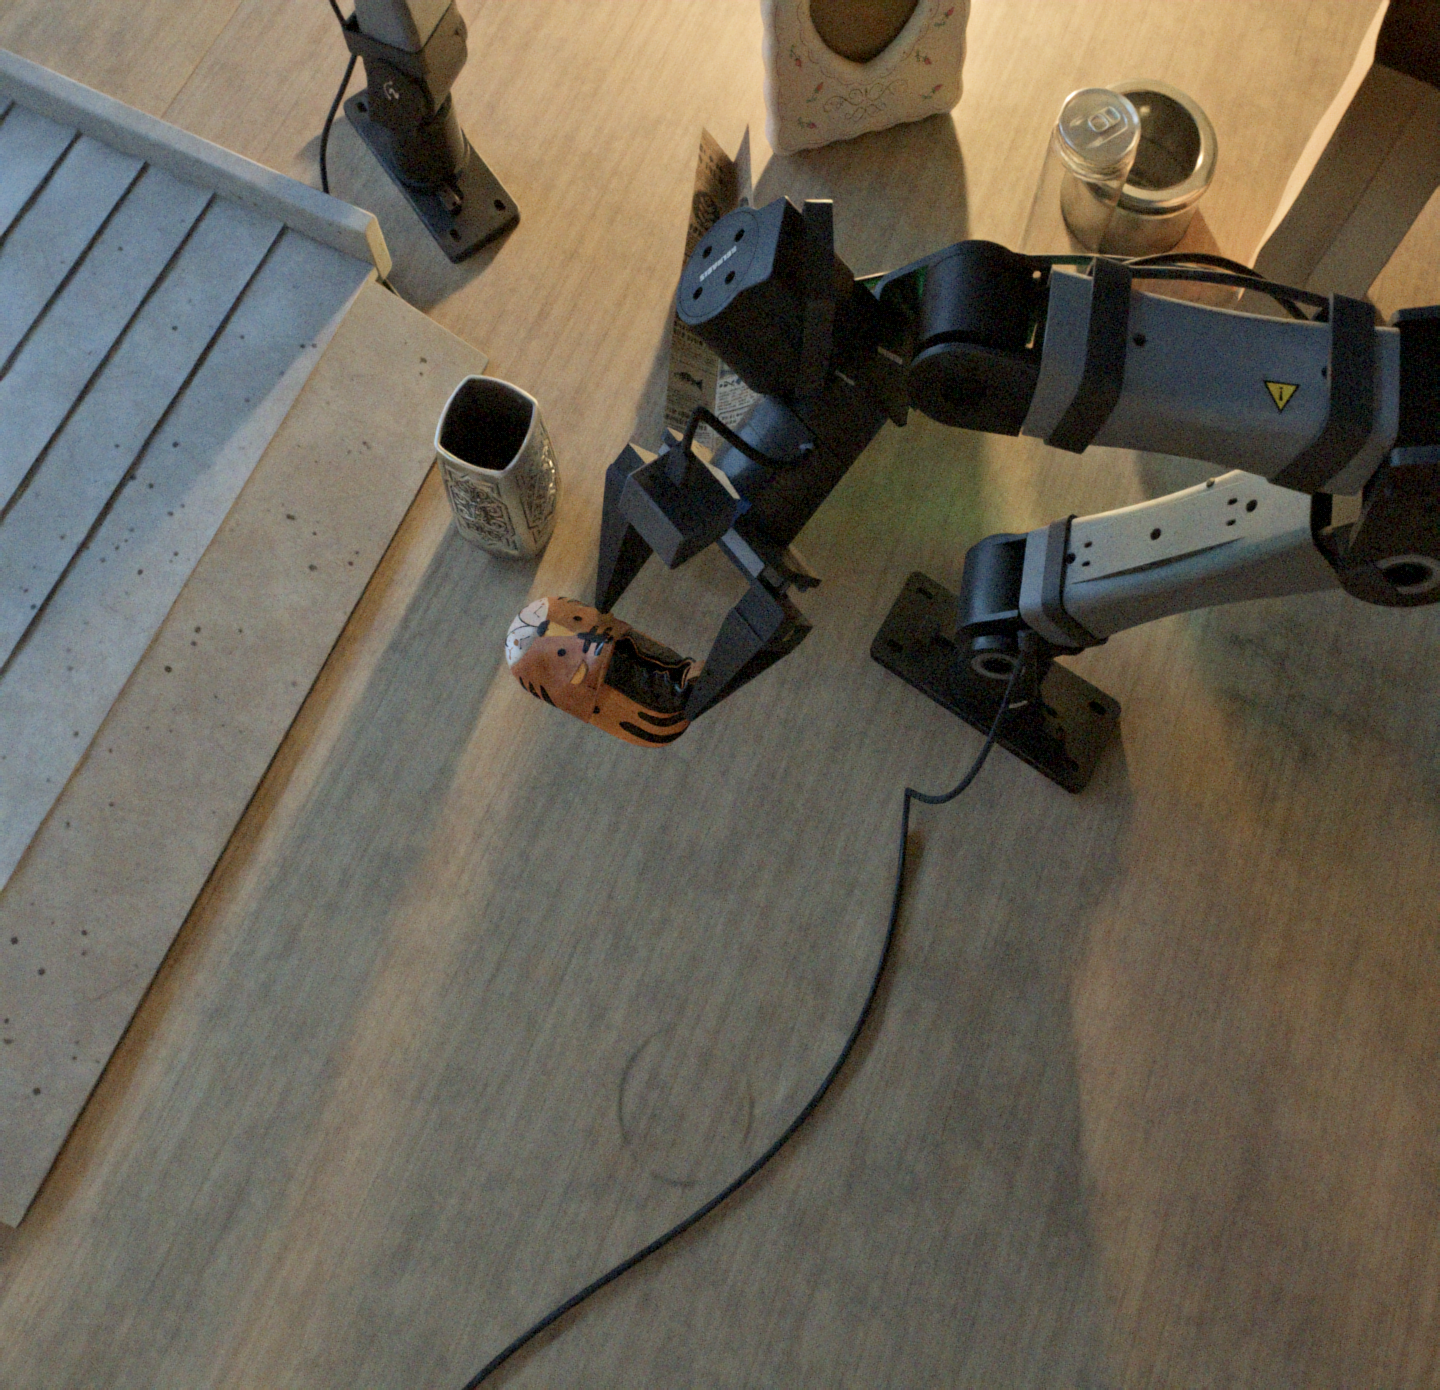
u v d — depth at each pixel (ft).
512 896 2.883
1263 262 3.122
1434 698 3.097
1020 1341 2.604
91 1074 2.696
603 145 3.596
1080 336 1.888
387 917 2.861
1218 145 3.648
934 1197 2.692
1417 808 3.003
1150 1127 2.750
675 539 1.909
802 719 3.041
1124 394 1.874
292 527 3.072
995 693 2.811
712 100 3.659
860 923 2.882
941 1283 2.637
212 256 3.277
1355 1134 2.755
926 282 1.987
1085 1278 2.647
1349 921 2.910
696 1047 2.783
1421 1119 2.768
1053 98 3.691
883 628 3.087
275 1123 2.710
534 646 2.395
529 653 2.392
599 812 2.953
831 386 2.078
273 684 2.981
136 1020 2.773
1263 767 3.028
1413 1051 2.816
